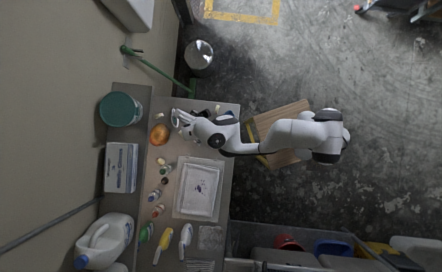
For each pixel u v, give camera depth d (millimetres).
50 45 710
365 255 2083
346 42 2411
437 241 2384
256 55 2415
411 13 2407
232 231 2223
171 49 2081
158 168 1545
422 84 2411
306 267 1534
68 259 916
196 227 1547
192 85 2310
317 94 2416
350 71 2413
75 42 819
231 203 2427
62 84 778
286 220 2426
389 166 2418
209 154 1543
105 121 971
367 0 2237
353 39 2411
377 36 2410
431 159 2416
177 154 1544
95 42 937
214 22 2414
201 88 2419
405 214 2421
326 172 2421
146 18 1088
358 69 2412
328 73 2414
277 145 900
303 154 1215
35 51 658
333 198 2422
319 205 2423
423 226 2421
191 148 1543
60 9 734
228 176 1544
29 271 725
